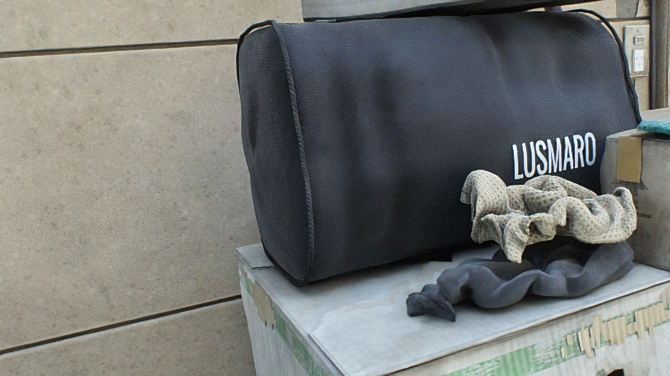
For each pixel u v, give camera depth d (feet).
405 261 2.006
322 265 1.742
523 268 1.664
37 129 2.435
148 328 2.759
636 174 1.755
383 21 1.859
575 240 1.757
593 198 1.703
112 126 2.554
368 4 1.968
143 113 2.599
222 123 2.753
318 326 1.561
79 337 2.639
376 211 1.734
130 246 2.666
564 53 2.047
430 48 1.771
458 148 1.777
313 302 1.769
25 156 2.432
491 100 1.840
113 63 2.516
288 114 1.637
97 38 2.475
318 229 1.663
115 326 2.716
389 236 1.854
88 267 2.604
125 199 2.624
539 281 1.508
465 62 1.818
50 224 2.512
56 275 2.554
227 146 2.781
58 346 2.603
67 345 2.618
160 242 2.719
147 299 2.735
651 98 3.901
